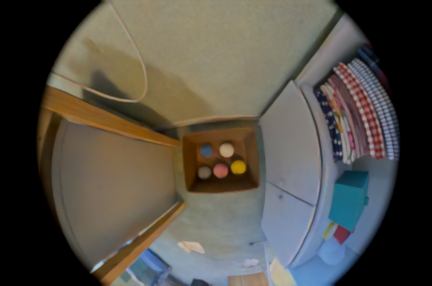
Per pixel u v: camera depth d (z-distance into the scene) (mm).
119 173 155
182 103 362
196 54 138
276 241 149
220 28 70
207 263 316
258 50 118
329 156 86
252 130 399
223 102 390
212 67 190
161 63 134
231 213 469
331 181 71
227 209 479
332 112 76
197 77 225
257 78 226
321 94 91
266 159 423
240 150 539
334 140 78
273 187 321
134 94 201
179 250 384
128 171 201
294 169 196
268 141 394
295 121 186
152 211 257
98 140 84
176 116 482
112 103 167
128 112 291
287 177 229
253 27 57
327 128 98
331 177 74
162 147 468
